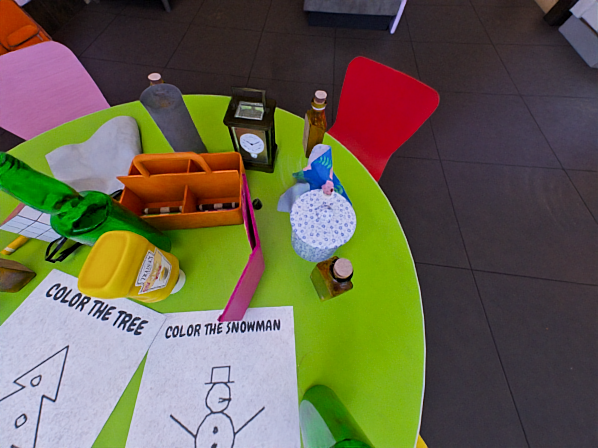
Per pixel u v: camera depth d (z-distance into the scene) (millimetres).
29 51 588
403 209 1014
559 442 672
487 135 1239
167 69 1469
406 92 590
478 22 1799
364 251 377
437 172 1117
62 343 309
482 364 749
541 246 945
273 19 1803
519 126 1272
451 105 1352
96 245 224
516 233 970
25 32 1228
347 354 308
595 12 1538
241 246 377
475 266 899
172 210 392
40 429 271
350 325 324
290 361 302
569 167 1140
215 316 325
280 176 449
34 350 305
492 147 1198
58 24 1619
